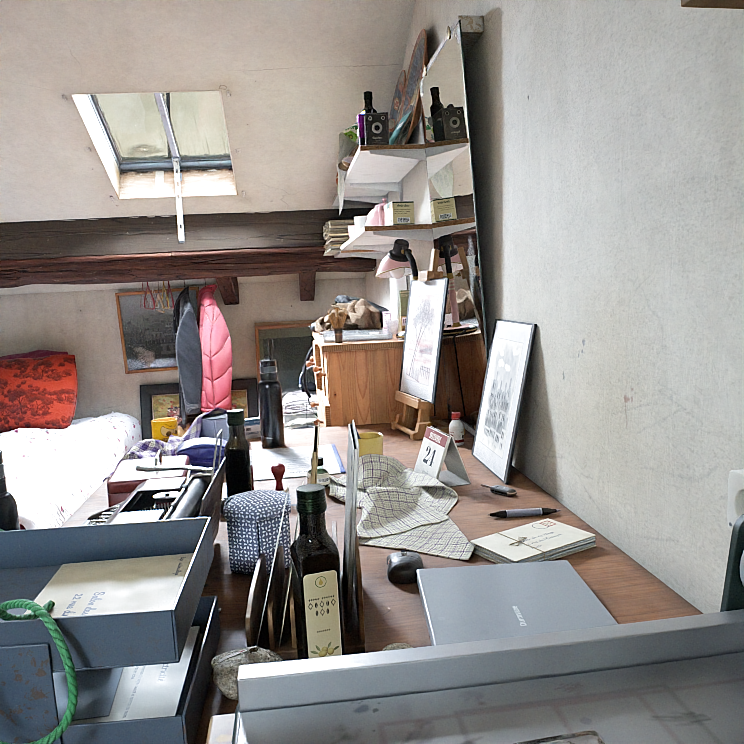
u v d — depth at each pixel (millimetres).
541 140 1374
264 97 2913
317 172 3469
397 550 1153
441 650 529
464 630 827
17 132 2960
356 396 2264
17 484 2968
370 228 2295
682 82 878
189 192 3565
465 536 1172
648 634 537
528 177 1461
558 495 1401
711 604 884
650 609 902
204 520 874
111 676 753
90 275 3841
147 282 4129
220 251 3765
